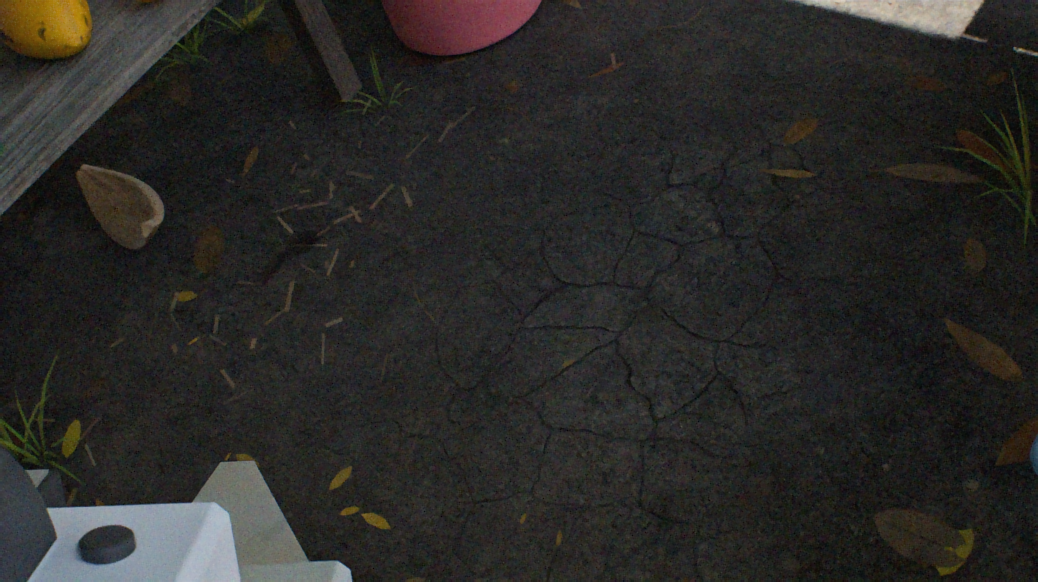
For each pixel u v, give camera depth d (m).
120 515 0.135
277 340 1.777
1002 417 1.383
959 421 1.397
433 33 2.031
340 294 1.799
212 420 1.715
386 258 1.819
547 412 1.568
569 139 1.871
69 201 2.130
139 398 1.781
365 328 1.744
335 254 1.851
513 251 1.758
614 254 1.703
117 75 1.730
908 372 1.457
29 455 1.743
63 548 0.128
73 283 1.987
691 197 1.729
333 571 0.156
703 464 1.459
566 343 1.629
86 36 1.744
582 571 1.415
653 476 1.468
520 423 1.569
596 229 1.741
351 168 1.968
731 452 1.458
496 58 2.042
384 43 2.155
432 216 1.848
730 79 1.858
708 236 1.676
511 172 1.860
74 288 1.978
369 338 1.730
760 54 1.875
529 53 2.026
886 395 1.446
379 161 1.959
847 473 1.397
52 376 1.863
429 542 1.495
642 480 1.468
